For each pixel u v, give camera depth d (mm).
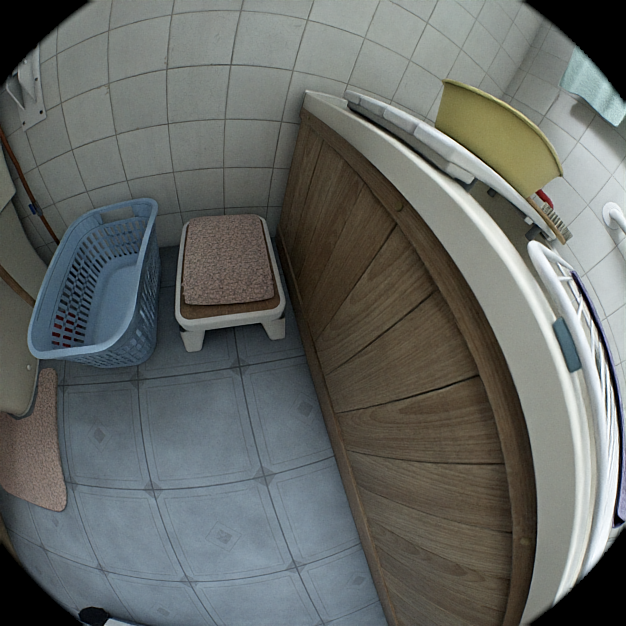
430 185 157
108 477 312
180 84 260
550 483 59
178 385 496
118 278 580
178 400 478
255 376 563
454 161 146
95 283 501
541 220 258
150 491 339
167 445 415
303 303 597
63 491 212
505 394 120
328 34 221
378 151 206
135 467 357
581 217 253
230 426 484
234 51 229
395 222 232
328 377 493
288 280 692
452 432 179
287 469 462
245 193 618
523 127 122
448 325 185
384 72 322
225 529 343
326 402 507
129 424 406
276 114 412
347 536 387
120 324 516
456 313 167
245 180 575
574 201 259
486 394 139
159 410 451
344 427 438
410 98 394
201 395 502
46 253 425
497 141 171
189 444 433
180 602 160
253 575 281
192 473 399
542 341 88
